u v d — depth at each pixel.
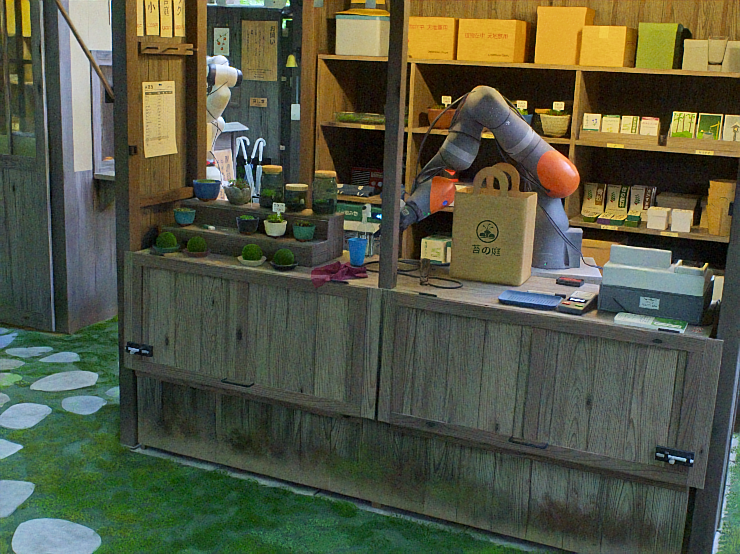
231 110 7.694
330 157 5.098
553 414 3.090
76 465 3.722
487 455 3.243
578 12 4.460
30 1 5.014
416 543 3.251
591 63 4.369
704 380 2.873
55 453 3.836
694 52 4.337
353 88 5.242
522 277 3.415
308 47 4.858
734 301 2.805
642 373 2.947
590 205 4.655
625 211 4.600
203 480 3.656
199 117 4.022
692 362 2.868
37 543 3.144
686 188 4.664
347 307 3.344
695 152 4.189
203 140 4.071
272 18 7.377
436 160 3.687
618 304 3.062
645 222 4.536
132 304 3.728
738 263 2.779
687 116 4.247
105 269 5.662
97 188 5.501
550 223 3.763
